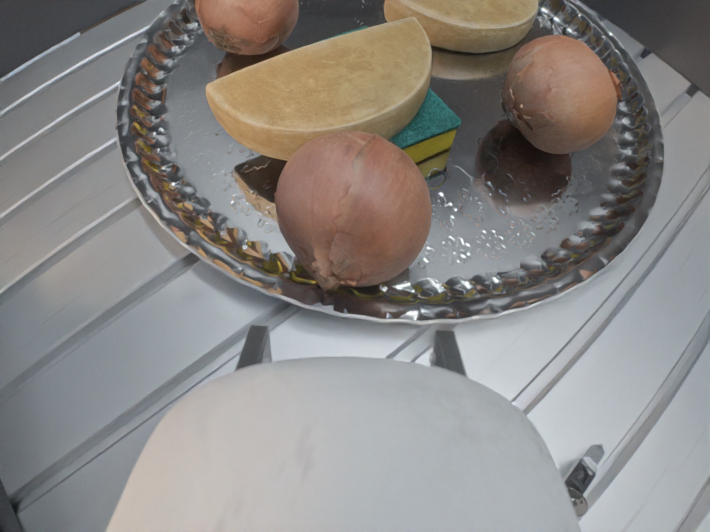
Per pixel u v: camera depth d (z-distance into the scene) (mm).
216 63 311
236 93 225
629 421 202
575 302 231
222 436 55
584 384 211
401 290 231
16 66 318
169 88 299
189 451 54
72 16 323
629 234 227
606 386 210
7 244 241
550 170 271
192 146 274
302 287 210
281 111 220
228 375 70
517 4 313
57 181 267
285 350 217
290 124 216
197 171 265
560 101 222
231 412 59
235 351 228
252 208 253
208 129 280
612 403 206
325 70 231
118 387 206
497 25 299
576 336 235
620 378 212
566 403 207
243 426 56
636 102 291
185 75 305
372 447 51
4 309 221
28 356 210
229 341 220
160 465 55
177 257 239
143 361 212
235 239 243
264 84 227
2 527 158
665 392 219
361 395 59
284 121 217
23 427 193
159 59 307
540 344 220
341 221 172
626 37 352
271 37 279
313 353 217
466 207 256
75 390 204
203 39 325
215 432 56
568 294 233
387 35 246
